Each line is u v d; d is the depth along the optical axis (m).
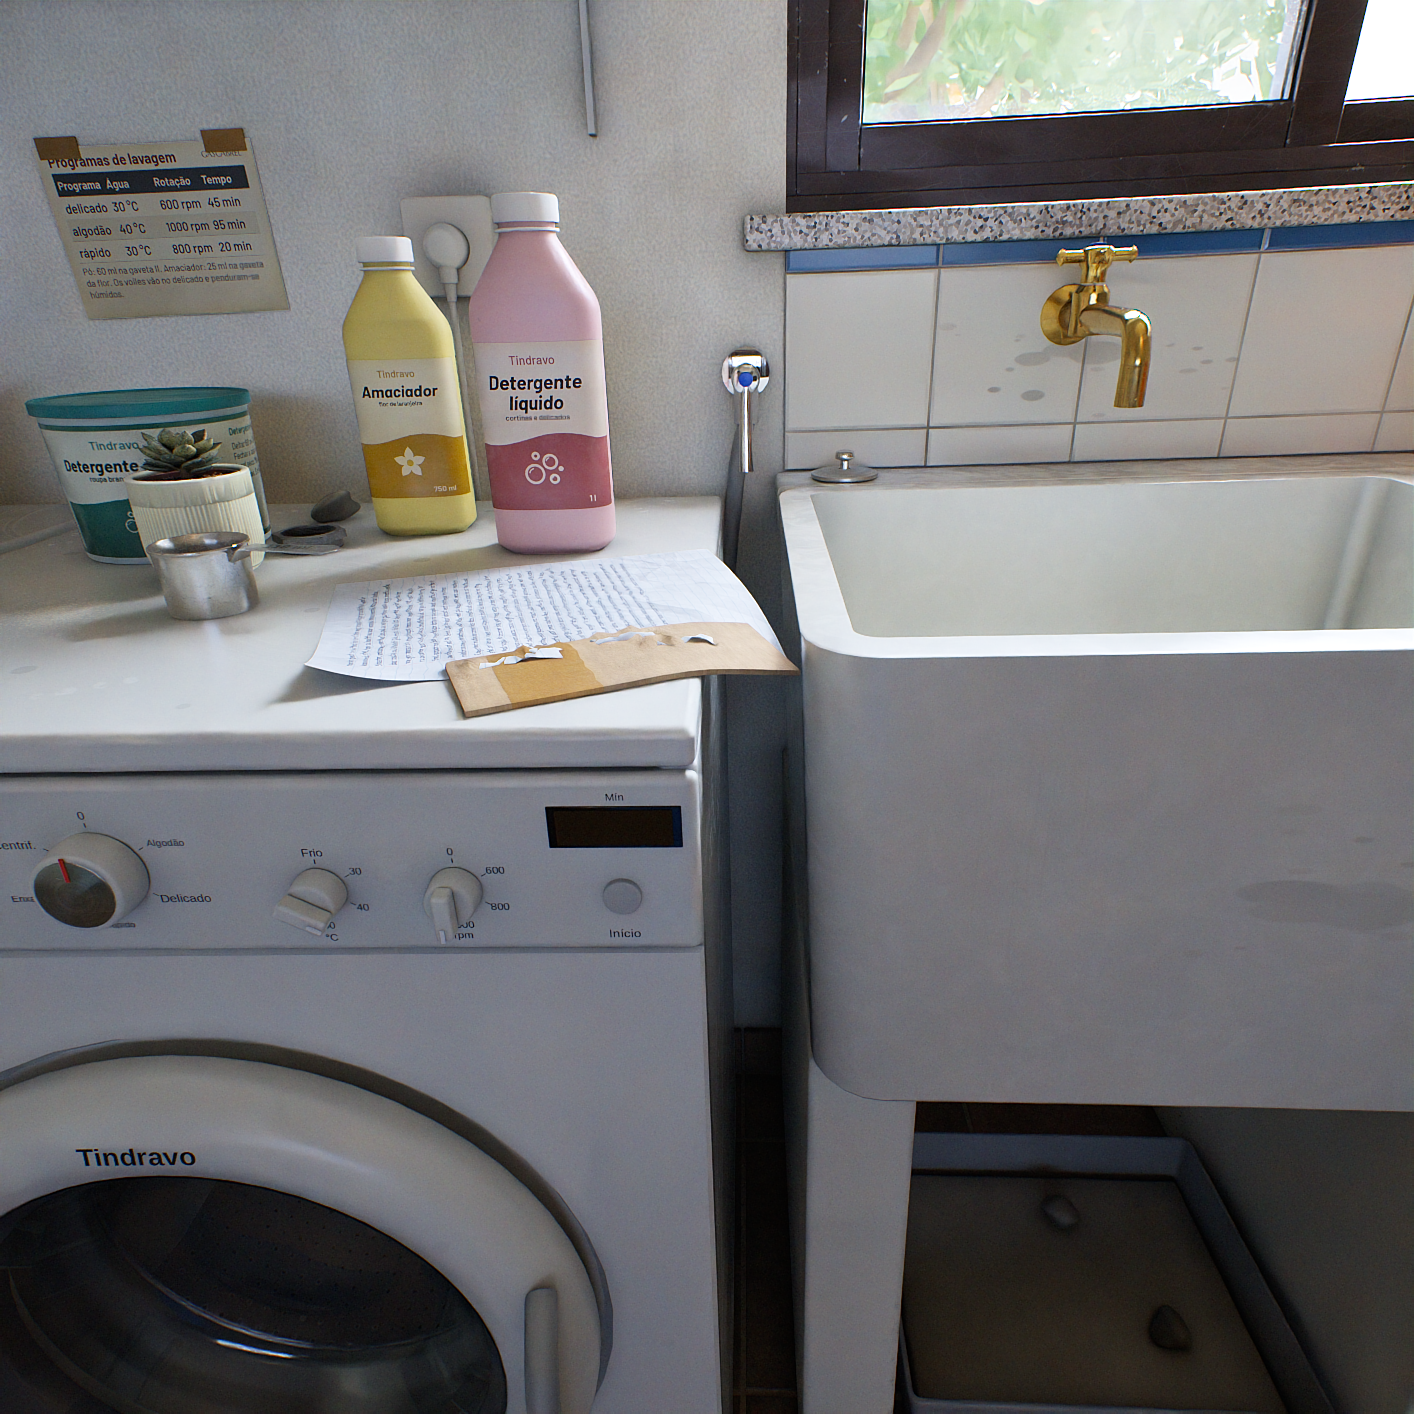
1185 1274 1.025
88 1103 0.503
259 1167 0.499
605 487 0.721
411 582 0.672
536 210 0.644
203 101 0.881
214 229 0.923
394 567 0.714
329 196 0.908
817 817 0.556
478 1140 0.564
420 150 0.889
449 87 0.868
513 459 0.704
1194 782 0.510
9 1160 0.505
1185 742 0.499
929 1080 0.617
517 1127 0.546
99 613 0.625
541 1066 0.526
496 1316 0.543
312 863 0.470
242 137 0.890
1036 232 0.875
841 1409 0.828
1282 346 0.927
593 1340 0.584
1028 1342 0.964
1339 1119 0.871
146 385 0.988
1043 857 0.535
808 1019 0.690
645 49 0.850
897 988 0.583
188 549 0.633
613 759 0.441
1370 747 0.497
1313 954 0.559
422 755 0.444
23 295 0.957
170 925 0.489
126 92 0.881
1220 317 0.918
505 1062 0.526
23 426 1.011
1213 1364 0.943
